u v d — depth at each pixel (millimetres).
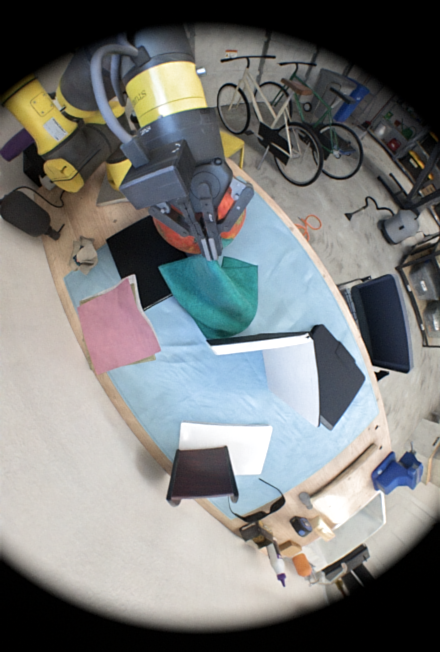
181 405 346
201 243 208
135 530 159
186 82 54
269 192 1320
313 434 341
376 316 673
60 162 167
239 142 657
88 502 144
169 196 89
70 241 367
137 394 347
